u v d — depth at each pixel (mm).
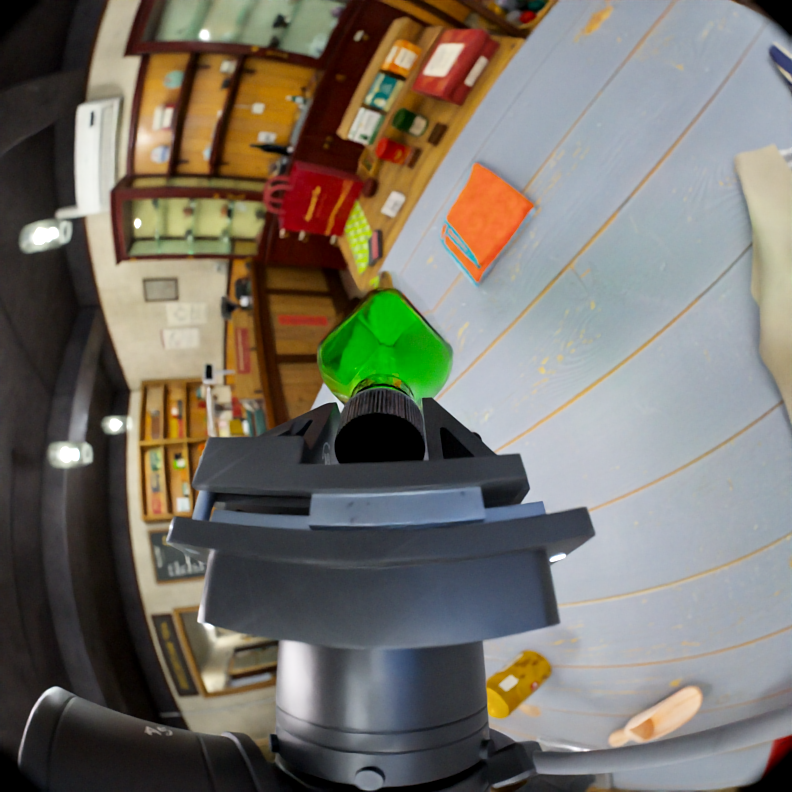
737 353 150
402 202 759
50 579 841
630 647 208
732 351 155
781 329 98
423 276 521
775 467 113
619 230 235
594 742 185
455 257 438
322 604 53
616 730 168
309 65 1047
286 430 99
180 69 849
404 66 530
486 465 70
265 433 97
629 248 230
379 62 553
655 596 202
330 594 54
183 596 2265
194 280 2417
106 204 1297
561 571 314
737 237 127
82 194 1070
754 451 135
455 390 476
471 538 58
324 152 1611
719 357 167
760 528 117
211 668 3342
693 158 136
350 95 1296
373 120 674
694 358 189
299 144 1484
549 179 290
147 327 2558
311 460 84
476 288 421
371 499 68
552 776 166
